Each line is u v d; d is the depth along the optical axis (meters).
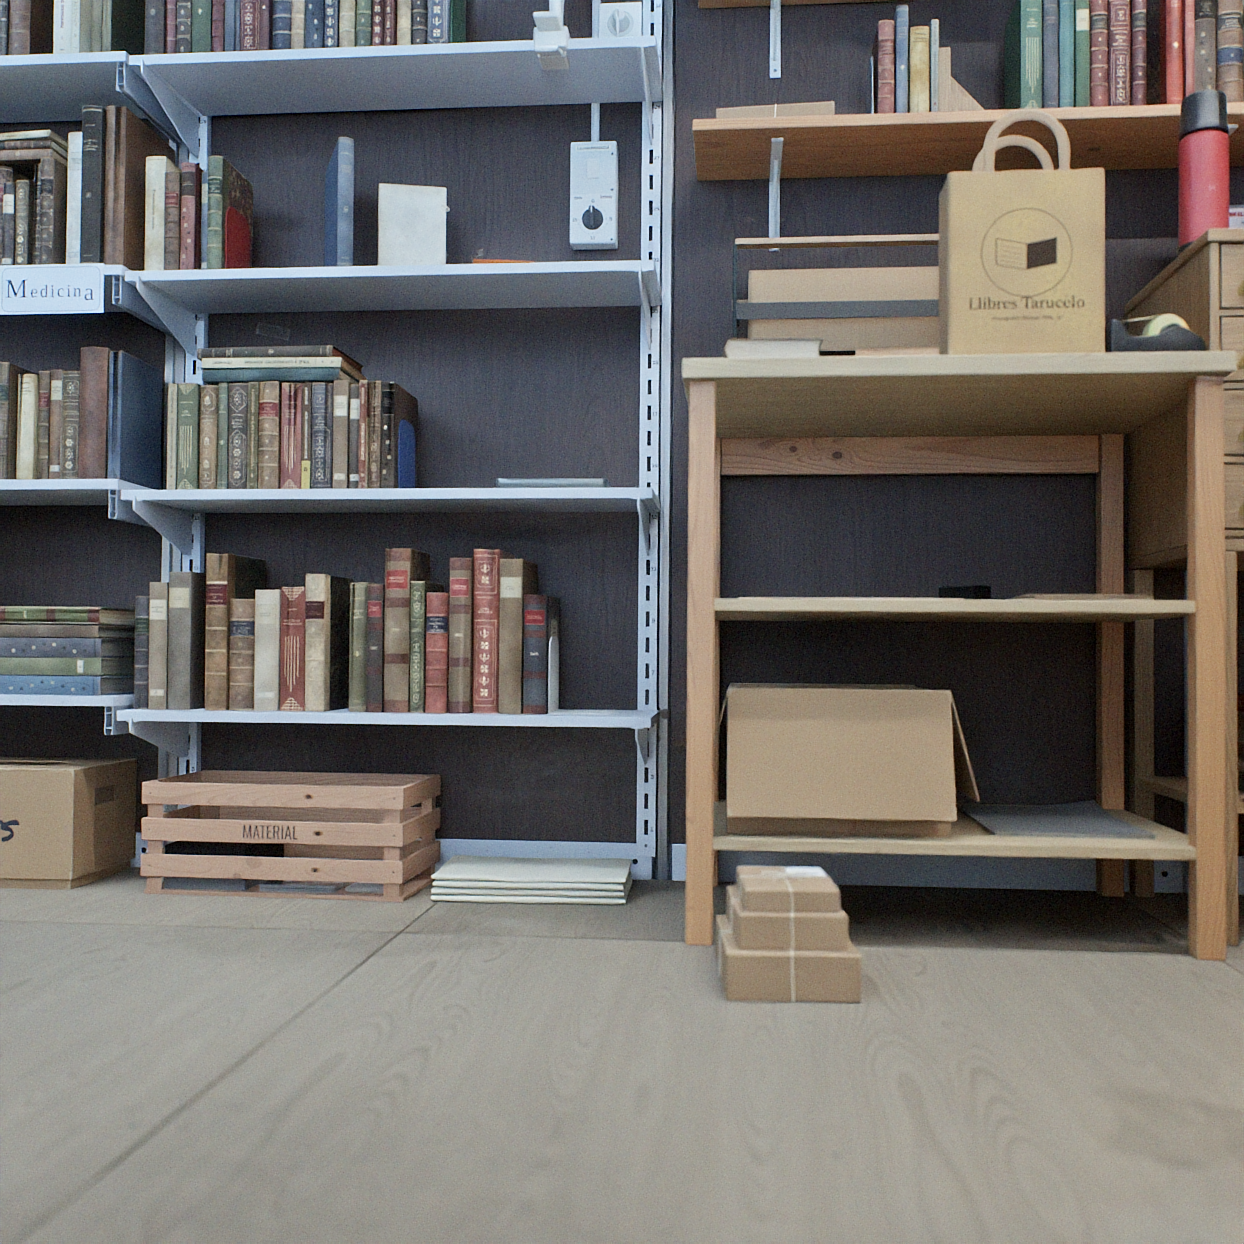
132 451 2.367
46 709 2.546
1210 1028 1.477
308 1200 0.992
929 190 2.410
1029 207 1.867
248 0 2.311
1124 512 2.361
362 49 2.259
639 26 2.433
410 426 2.370
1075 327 1.856
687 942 1.878
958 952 1.848
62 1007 1.523
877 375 1.856
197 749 2.496
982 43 2.408
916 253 2.409
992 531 2.382
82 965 1.728
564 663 2.451
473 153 2.494
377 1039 1.408
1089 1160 1.084
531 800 2.450
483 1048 1.379
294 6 2.308
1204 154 2.037
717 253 2.444
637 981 1.669
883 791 1.876
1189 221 2.050
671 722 2.429
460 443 2.481
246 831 2.214
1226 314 1.939
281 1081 1.267
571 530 2.456
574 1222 0.957
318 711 2.270
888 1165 1.070
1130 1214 0.979
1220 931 1.809
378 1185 1.021
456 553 2.476
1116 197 2.377
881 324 2.240
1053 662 2.365
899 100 2.211
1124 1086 1.273
